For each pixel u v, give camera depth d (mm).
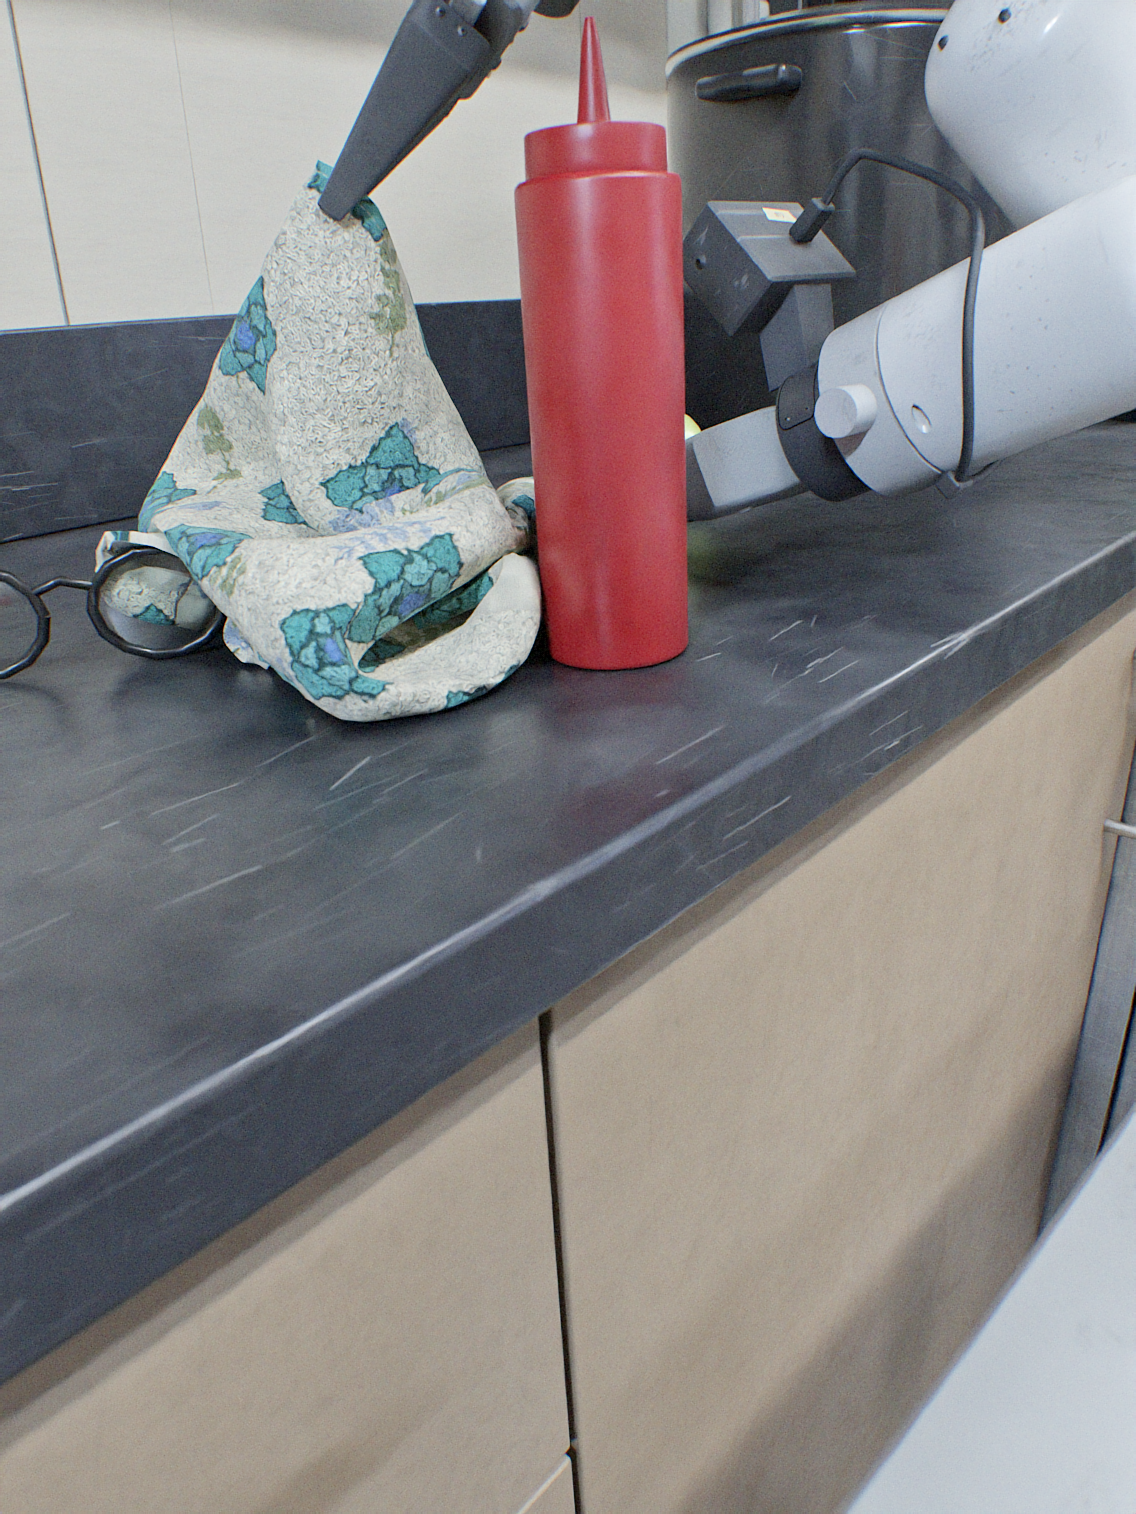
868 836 419
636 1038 323
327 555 338
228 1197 193
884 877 442
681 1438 429
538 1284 315
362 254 392
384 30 798
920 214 753
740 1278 432
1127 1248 182
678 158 844
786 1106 423
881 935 456
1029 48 331
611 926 266
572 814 275
